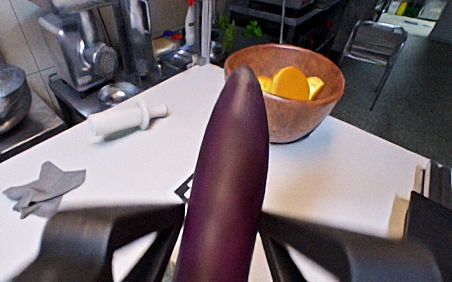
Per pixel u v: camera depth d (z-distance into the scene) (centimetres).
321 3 186.6
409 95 277.6
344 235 5.5
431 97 275.7
